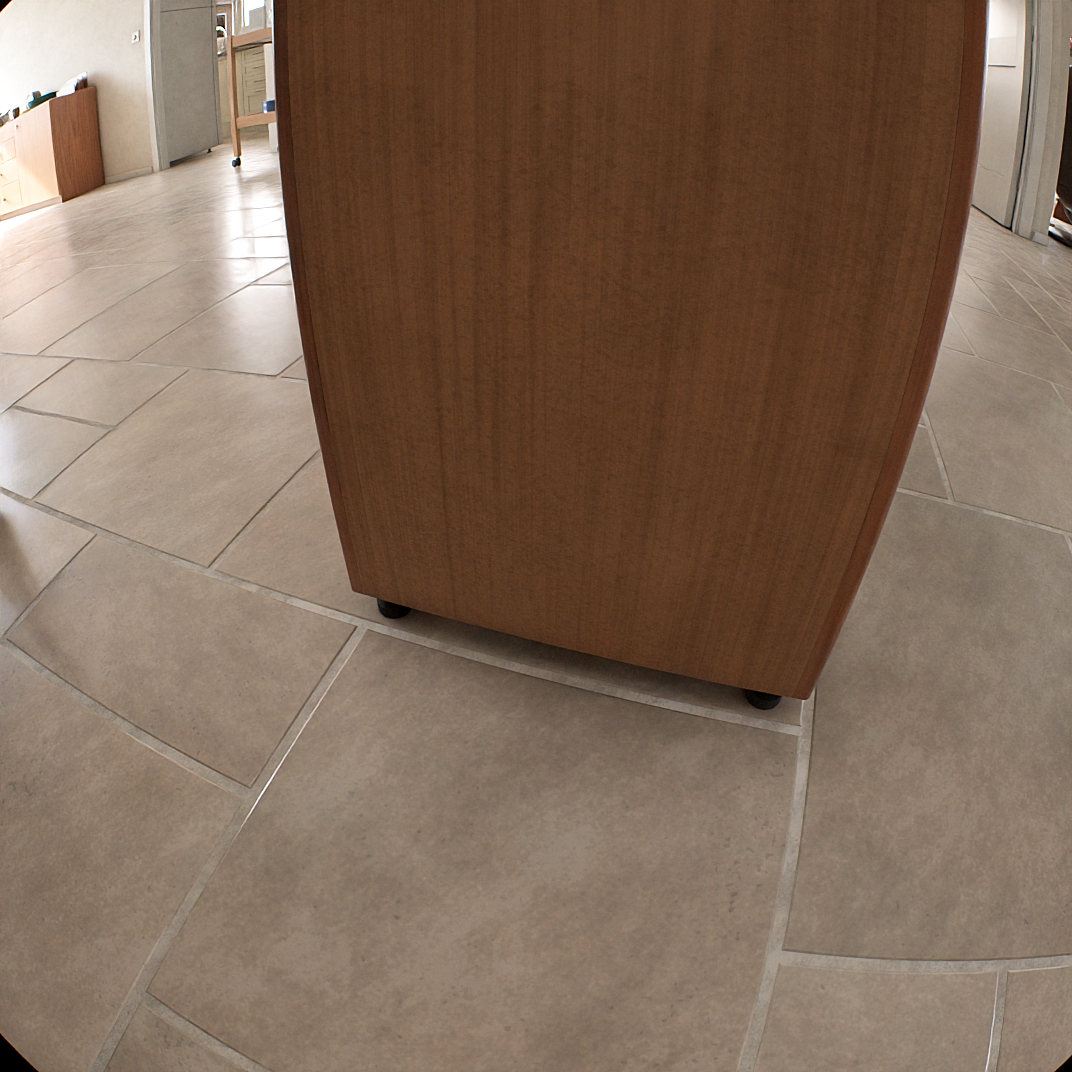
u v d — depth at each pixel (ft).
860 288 0.844
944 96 0.623
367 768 1.313
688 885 1.117
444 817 1.234
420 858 1.159
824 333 0.905
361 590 1.612
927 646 1.564
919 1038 0.785
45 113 8.973
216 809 1.197
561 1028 0.895
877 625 1.630
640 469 1.156
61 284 4.479
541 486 1.246
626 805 1.262
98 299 3.908
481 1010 0.920
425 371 1.169
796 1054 0.815
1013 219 7.395
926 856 1.105
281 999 0.893
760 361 0.968
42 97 9.414
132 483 2.095
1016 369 3.091
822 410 0.980
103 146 10.865
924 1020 0.814
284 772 1.288
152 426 2.404
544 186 0.902
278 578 1.749
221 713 1.393
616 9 0.700
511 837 1.204
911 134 0.678
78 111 9.714
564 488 1.232
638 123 0.803
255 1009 0.866
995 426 2.523
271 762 1.308
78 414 2.528
